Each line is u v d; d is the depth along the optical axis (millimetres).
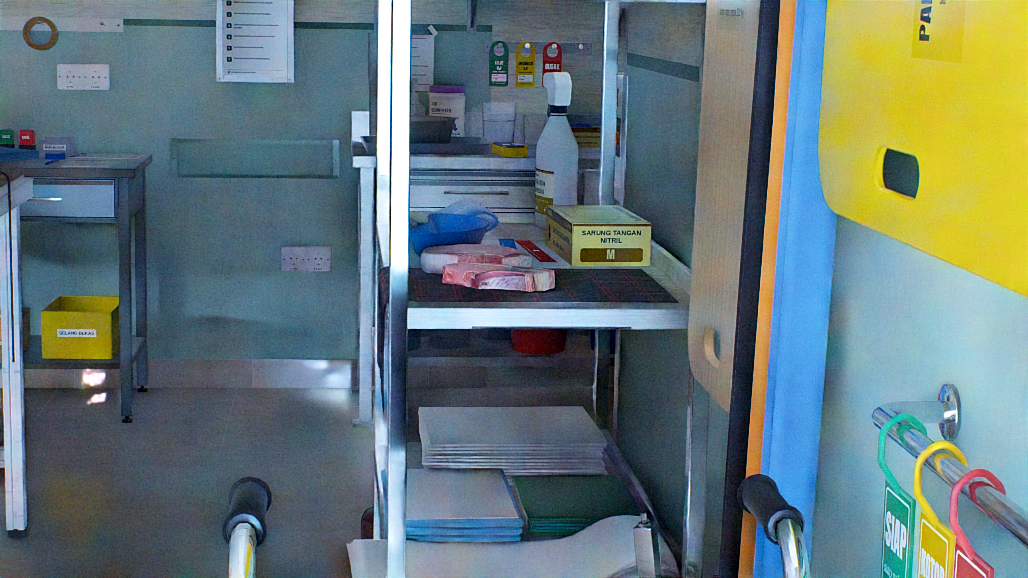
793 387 1787
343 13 6031
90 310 5957
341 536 4517
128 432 5538
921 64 1433
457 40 6079
